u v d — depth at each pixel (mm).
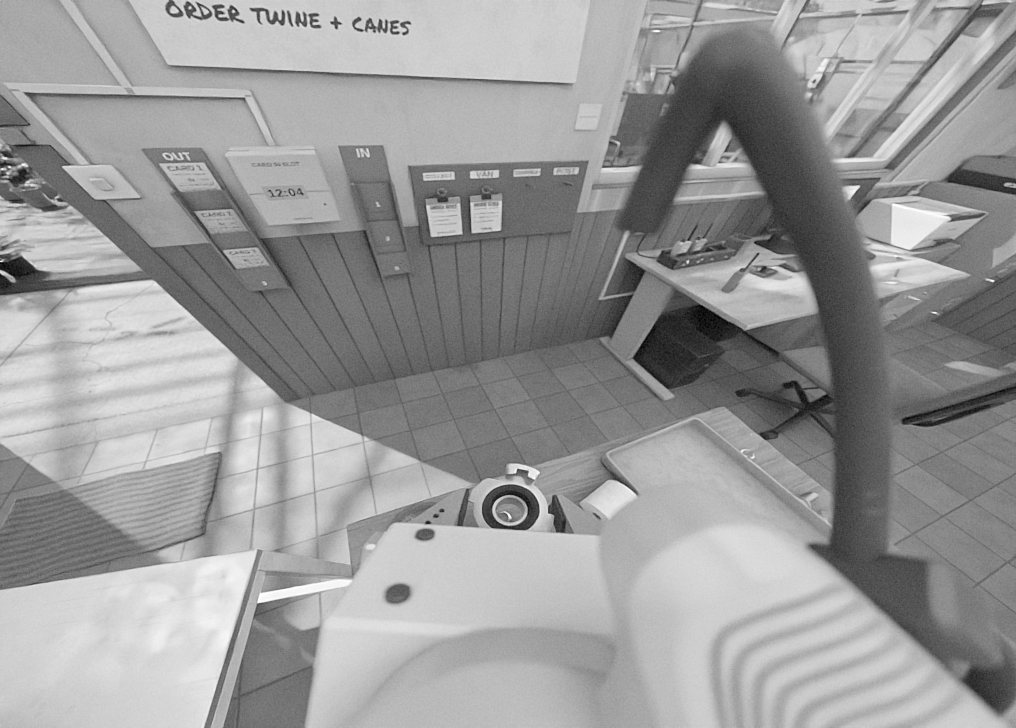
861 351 54
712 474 541
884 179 1797
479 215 1137
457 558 96
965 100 1514
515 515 481
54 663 337
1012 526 1323
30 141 684
